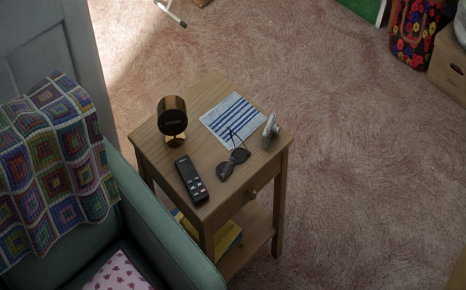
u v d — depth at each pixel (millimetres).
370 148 2514
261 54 2965
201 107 1821
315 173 2432
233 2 3285
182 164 1640
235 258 1964
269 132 1676
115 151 1745
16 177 1300
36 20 1752
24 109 1414
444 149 2494
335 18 3154
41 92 1480
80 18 1885
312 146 2534
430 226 2229
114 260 1585
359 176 2412
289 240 2217
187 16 3211
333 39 3031
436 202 2305
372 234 2218
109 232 1654
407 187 2363
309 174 2430
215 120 1778
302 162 2475
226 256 1971
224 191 1597
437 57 2671
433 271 2096
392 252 2160
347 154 2496
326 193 2360
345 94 2747
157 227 1553
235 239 2010
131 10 3274
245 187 1662
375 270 2112
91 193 1487
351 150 2510
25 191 1332
